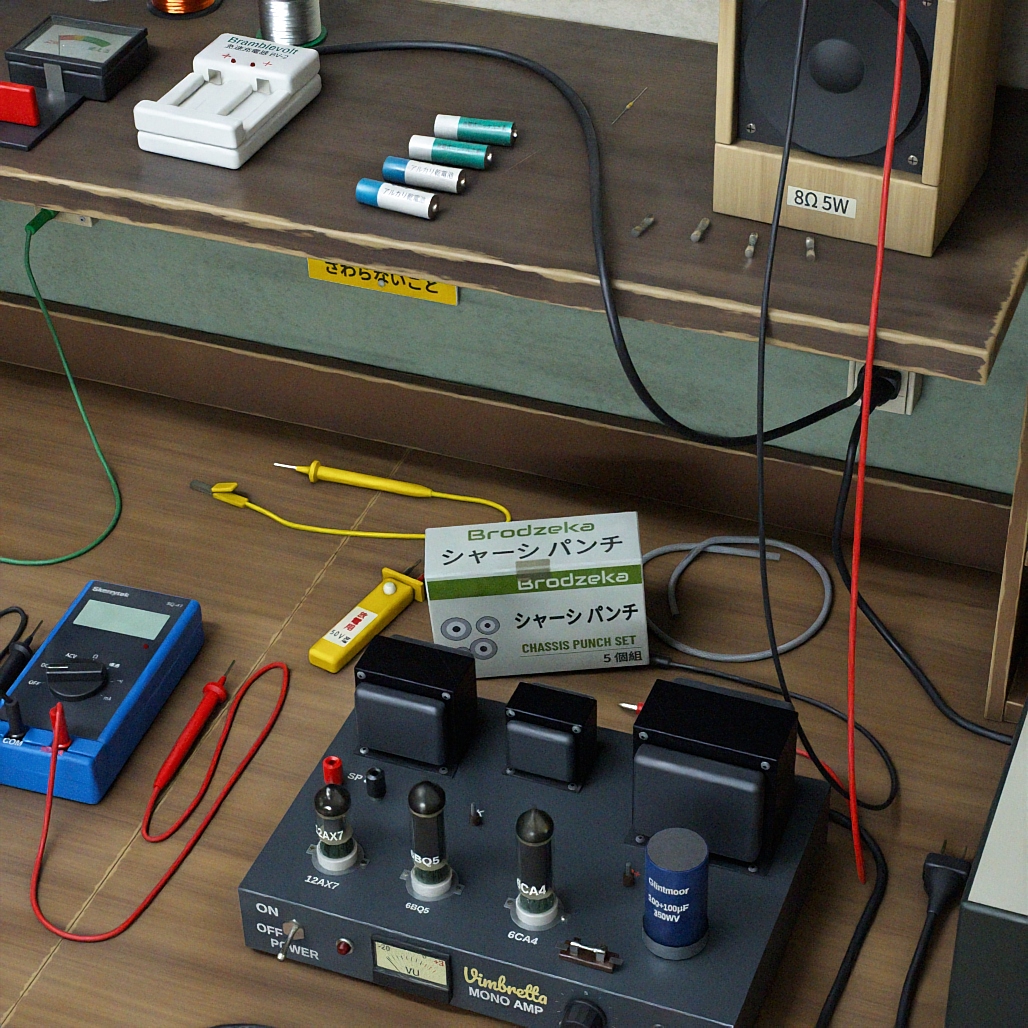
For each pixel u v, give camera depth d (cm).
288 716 157.6
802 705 157.2
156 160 142.4
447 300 173.1
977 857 130.9
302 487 177.8
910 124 127.8
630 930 134.1
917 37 124.9
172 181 140.3
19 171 141.7
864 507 168.5
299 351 182.1
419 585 165.8
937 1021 135.8
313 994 138.5
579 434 174.3
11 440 183.5
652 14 153.9
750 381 168.0
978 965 130.3
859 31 126.2
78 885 145.9
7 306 188.3
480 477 178.2
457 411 177.3
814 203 132.5
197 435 183.4
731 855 136.3
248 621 165.5
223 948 141.5
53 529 174.4
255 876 138.2
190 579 169.4
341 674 160.9
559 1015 133.5
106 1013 137.8
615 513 157.9
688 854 129.0
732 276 130.4
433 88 148.8
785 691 139.0
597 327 170.2
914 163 129.4
